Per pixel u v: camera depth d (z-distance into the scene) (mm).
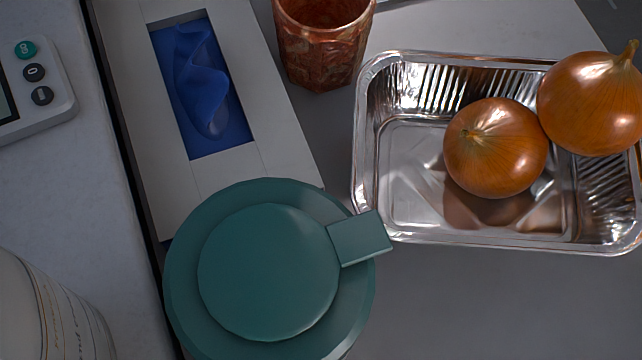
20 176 377
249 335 293
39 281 251
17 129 375
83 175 379
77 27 424
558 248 430
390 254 490
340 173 517
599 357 462
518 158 449
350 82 547
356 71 555
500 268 488
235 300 298
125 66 474
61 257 358
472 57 490
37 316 235
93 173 380
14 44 397
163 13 495
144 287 352
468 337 465
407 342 462
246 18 495
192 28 503
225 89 431
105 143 388
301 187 332
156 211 427
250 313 296
